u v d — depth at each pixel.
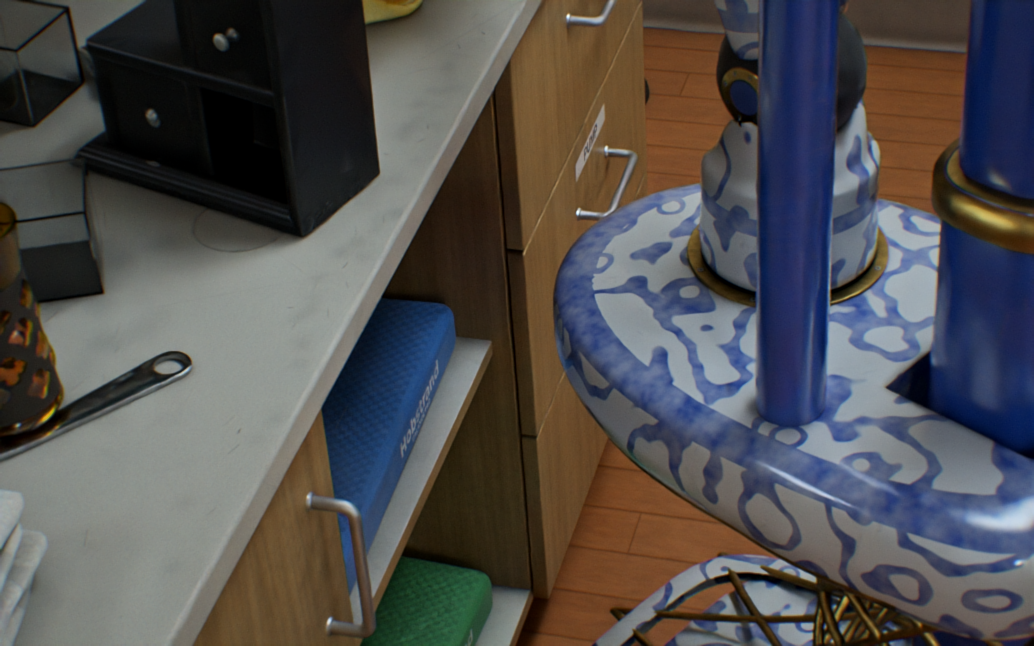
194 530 1.386
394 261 1.651
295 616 1.567
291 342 1.544
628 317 1.655
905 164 3.244
